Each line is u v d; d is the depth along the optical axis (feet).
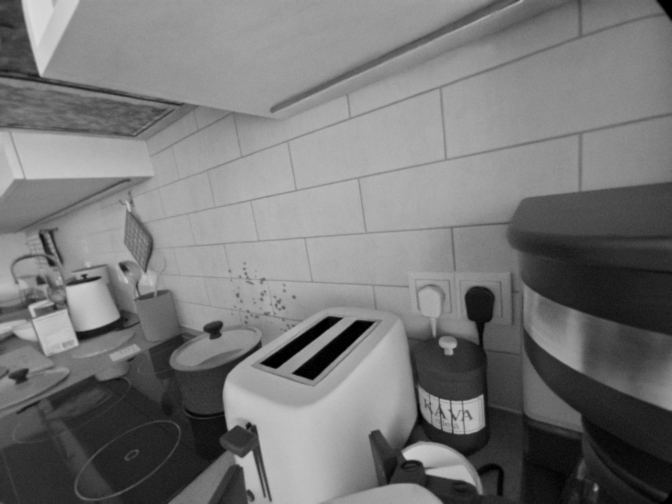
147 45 0.889
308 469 0.871
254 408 0.960
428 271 1.549
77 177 2.547
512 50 1.139
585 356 0.466
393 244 1.647
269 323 2.510
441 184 1.418
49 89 1.713
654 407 0.396
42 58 0.907
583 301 0.455
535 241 0.465
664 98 0.941
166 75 1.082
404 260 1.632
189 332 3.291
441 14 0.977
